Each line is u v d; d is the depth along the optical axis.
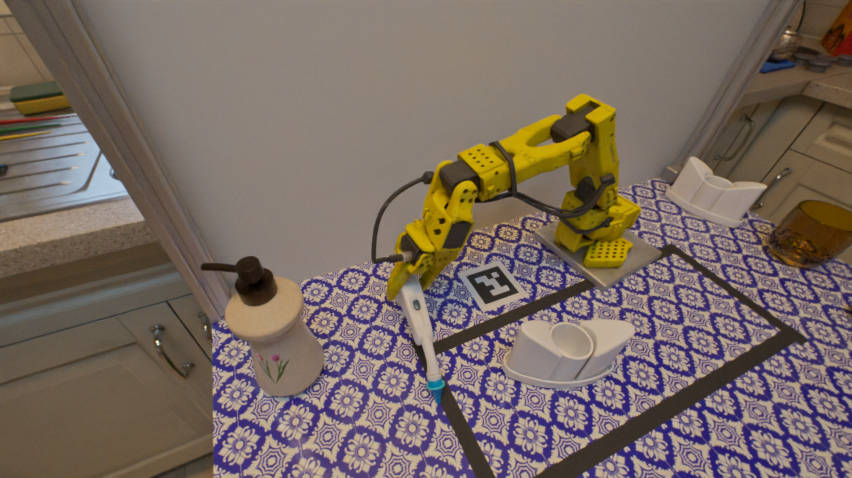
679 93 0.587
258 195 0.391
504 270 0.524
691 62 0.551
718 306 0.483
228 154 0.351
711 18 0.509
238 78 0.313
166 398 0.721
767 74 0.962
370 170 0.431
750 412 0.377
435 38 0.363
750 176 1.142
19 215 0.434
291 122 0.356
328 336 0.434
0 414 0.576
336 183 0.423
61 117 0.651
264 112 0.340
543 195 0.608
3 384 0.552
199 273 0.396
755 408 0.381
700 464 0.339
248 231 0.414
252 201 0.393
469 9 0.359
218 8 0.278
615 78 0.505
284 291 0.317
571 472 0.331
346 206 0.450
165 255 0.529
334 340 0.430
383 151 0.422
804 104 0.986
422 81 0.387
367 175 0.434
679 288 0.506
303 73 0.333
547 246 0.560
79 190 0.479
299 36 0.313
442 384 0.370
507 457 0.340
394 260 0.367
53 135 0.603
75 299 0.515
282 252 0.454
